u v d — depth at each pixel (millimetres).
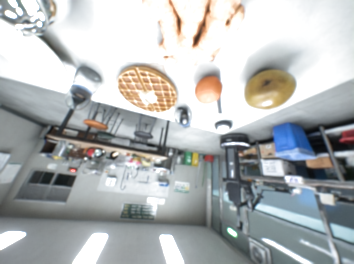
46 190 3311
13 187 3129
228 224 3310
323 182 1402
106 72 278
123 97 340
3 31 210
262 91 192
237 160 2052
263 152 2190
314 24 150
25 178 3255
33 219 3027
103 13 170
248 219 2814
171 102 329
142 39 196
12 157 2987
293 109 1364
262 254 2288
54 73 271
